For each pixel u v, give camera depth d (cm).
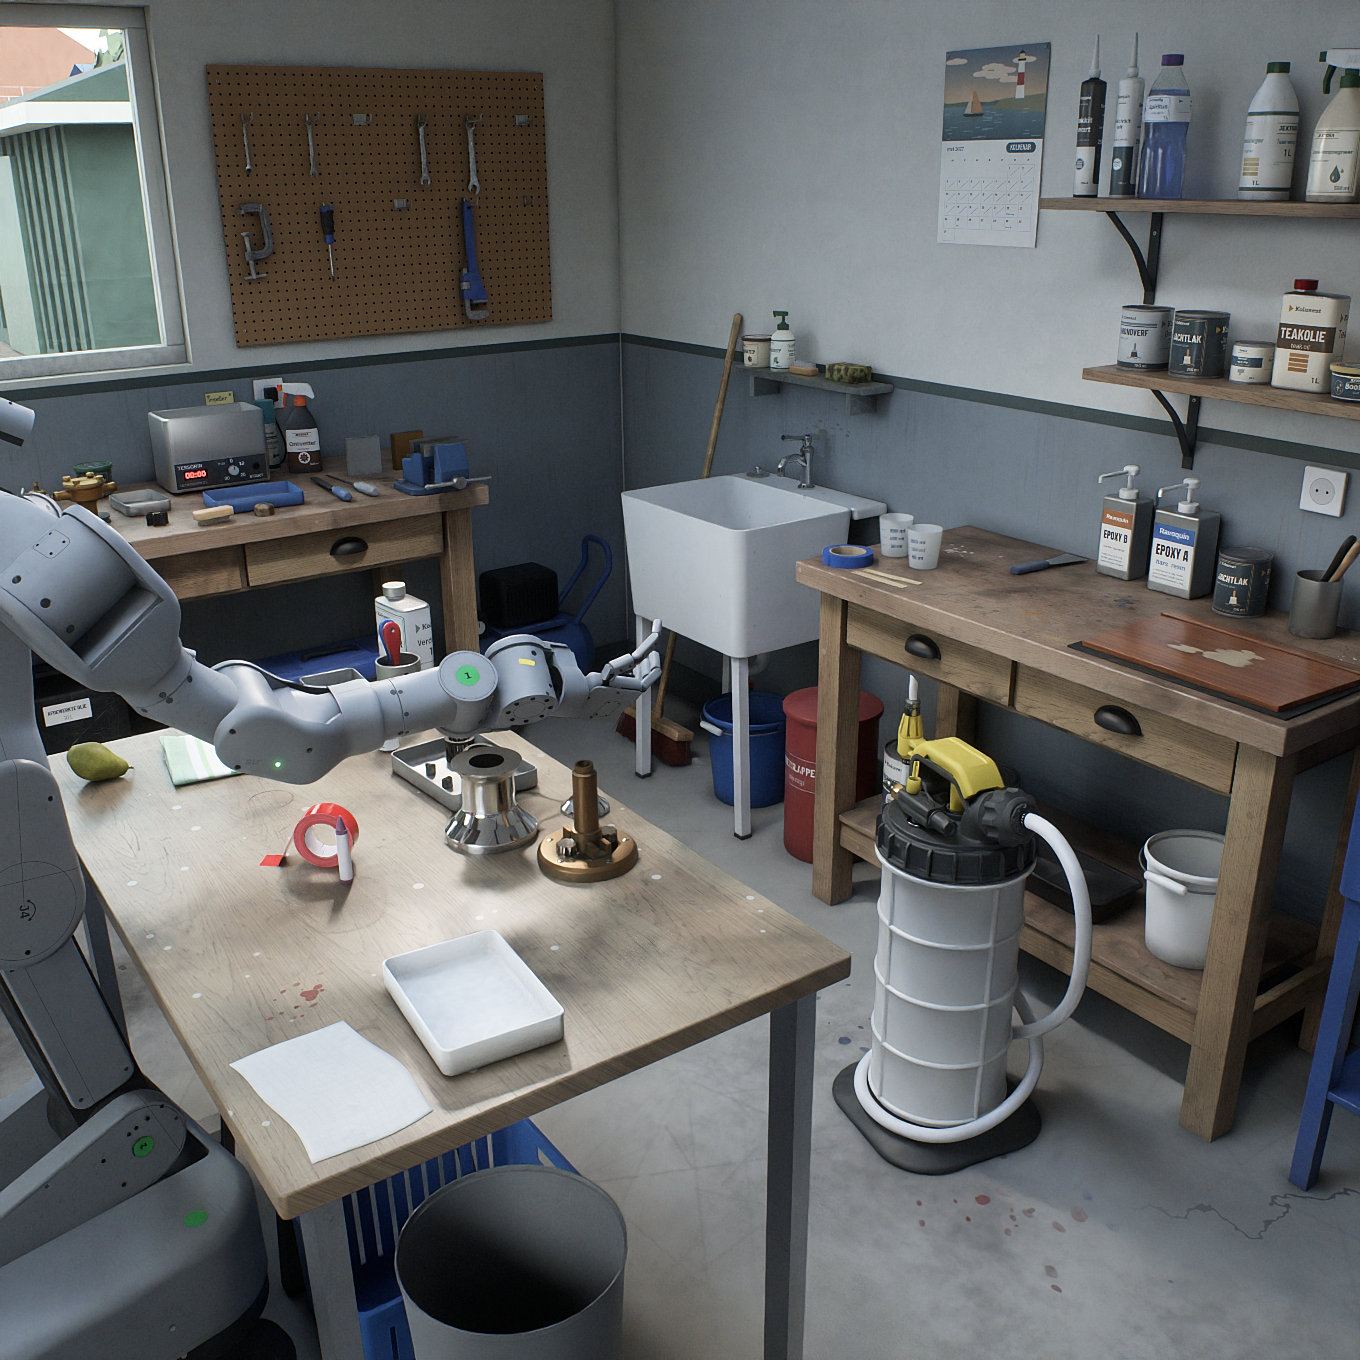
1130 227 272.0
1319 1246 217.2
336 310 377.2
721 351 393.8
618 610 467.2
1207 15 247.9
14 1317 158.9
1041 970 295.8
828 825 316.5
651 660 190.4
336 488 339.7
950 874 221.2
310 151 358.5
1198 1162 237.0
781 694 405.6
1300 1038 266.9
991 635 254.1
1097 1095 255.1
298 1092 134.2
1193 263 262.0
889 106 319.0
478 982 152.2
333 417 388.2
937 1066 234.9
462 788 183.5
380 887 173.4
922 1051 235.4
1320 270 241.1
